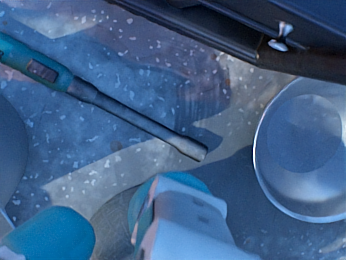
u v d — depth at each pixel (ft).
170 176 0.384
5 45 1.341
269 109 1.424
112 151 1.539
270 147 1.628
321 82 1.557
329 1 0.839
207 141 1.592
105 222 1.454
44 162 1.505
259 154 1.560
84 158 1.526
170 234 0.232
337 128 1.661
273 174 1.603
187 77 1.536
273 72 1.587
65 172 1.524
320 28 0.873
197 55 1.527
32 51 1.377
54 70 1.369
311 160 1.667
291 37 1.162
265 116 1.426
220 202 0.350
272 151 1.633
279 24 1.022
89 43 1.458
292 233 1.723
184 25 1.440
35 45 1.430
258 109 1.603
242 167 1.635
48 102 1.470
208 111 1.572
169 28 1.466
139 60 1.496
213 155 1.606
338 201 1.593
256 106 1.600
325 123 1.649
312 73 1.182
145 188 0.380
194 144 1.518
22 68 1.369
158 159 1.573
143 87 1.516
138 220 0.348
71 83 1.403
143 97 1.522
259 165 1.547
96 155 1.531
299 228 1.724
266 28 1.156
